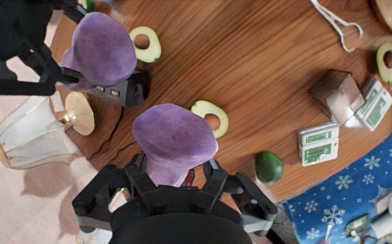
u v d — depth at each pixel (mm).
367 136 269
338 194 705
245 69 314
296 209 883
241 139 376
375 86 208
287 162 364
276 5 244
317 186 887
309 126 316
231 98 346
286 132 338
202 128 184
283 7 241
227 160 408
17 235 249
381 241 515
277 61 288
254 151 378
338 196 695
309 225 712
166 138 155
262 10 256
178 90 372
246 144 377
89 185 94
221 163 417
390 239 467
